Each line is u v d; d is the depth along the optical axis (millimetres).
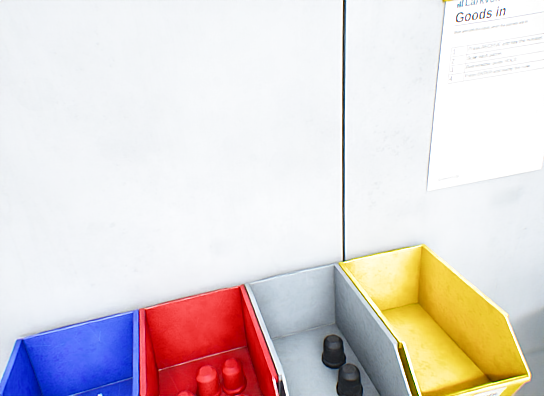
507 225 823
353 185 701
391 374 599
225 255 689
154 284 675
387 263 767
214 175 631
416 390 566
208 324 716
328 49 604
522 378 589
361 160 687
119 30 529
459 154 730
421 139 701
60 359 667
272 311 741
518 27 667
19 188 569
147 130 582
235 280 712
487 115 714
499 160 757
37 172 567
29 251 604
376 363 642
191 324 707
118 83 551
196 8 541
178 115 585
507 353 620
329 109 639
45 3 501
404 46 633
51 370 670
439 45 646
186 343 718
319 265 746
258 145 631
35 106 537
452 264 826
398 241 771
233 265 700
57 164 569
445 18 631
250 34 569
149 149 592
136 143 585
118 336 679
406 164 712
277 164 651
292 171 662
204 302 697
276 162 649
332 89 628
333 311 778
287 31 580
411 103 671
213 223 661
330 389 667
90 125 561
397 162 706
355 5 591
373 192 717
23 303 631
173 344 712
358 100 646
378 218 740
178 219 643
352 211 721
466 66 670
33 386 655
